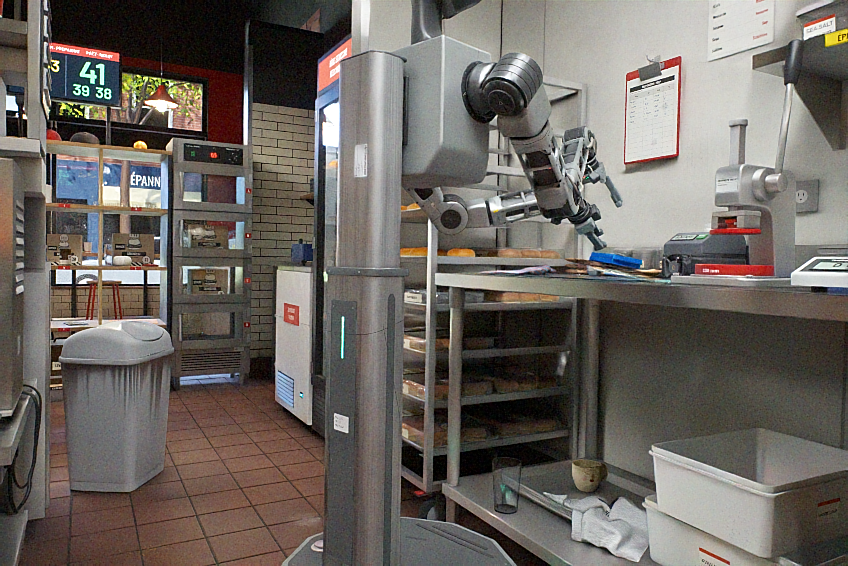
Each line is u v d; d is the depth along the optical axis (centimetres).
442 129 122.8
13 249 141.6
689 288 116.6
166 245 424.7
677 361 202.5
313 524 219.9
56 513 224.9
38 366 197.8
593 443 227.3
